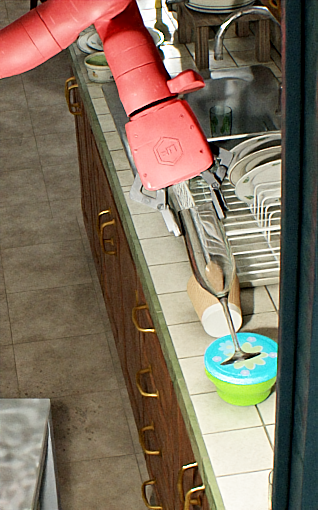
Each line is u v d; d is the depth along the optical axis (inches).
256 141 97.33
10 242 170.91
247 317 87.93
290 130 30.45
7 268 165.04
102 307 154.32
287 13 28.62
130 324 119.27
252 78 124.42
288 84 29.70
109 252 123.45
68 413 136.87
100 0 59.95
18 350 148.43
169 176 60.65
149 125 60.72
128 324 121.27
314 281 31.47
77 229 171.89
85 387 140.59
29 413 84.94
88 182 146.94
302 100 29.98
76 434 133.56
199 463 76.89
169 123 60.39
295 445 35.97
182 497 84.22
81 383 141.33
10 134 201.39
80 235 170.36
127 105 61.09
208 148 60.19
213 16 125.25
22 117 206.72
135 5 62.46
